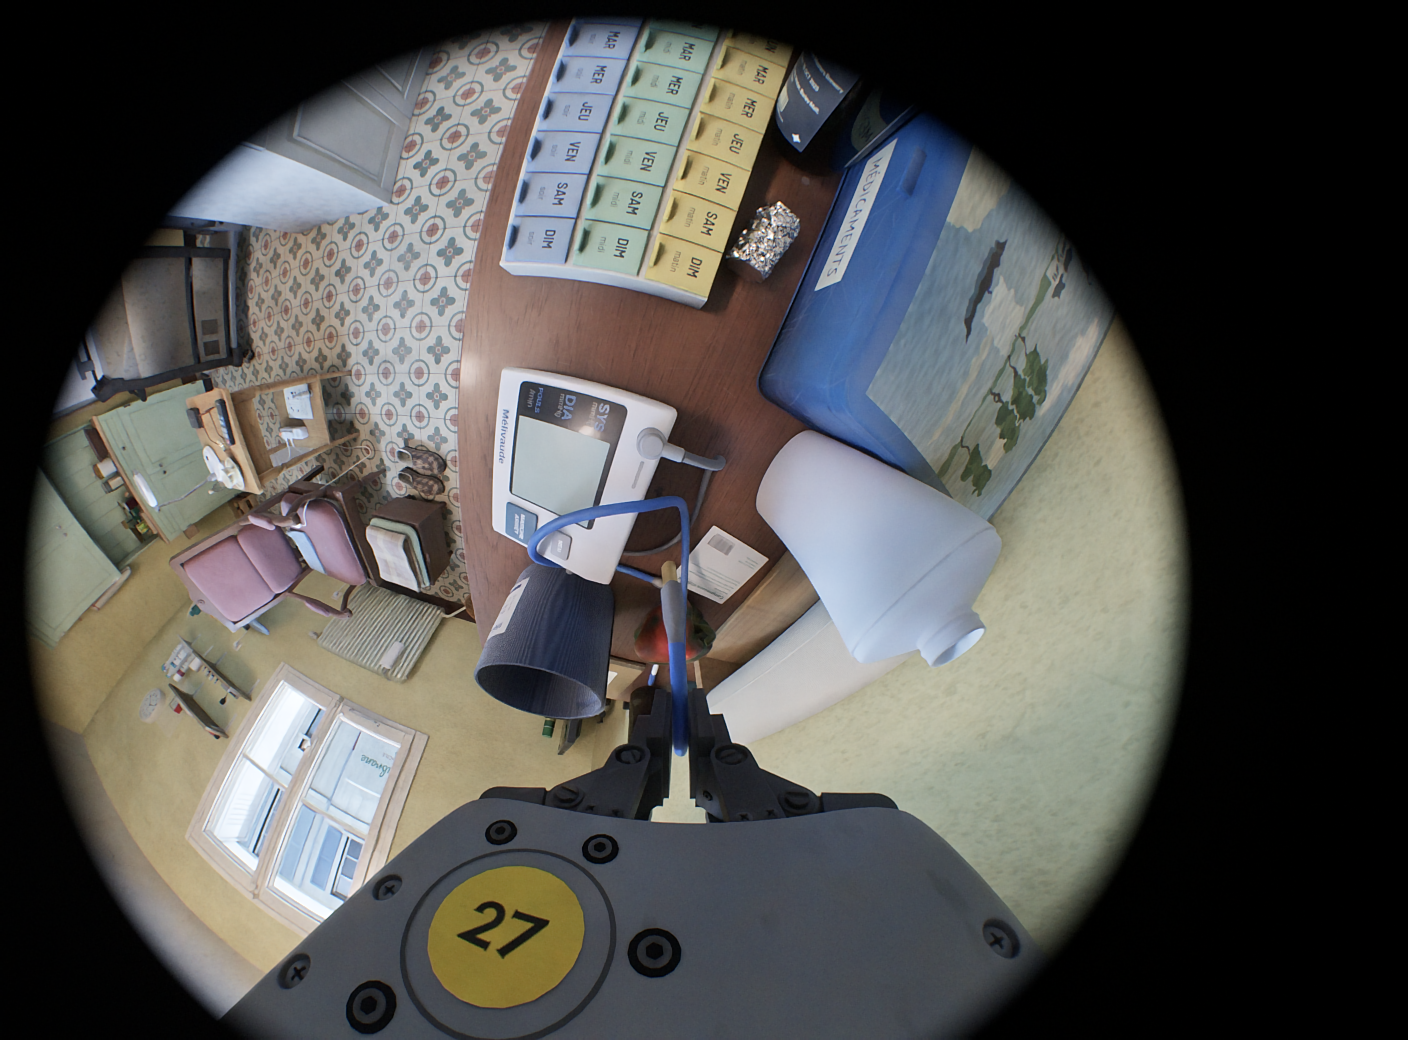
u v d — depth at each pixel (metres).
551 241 0.069
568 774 1.192
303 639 1.101
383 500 1.161
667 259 0.074
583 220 0.060
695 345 0.124
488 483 0.212
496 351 0.133
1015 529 0.064
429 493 1.069
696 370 0.136
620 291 0.103
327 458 0.944
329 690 0.998
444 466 1.009
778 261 0.070
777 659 0.207
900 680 0.155
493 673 0.244
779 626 0.298
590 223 0.061
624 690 0.481
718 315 0.107
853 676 0.144
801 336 0.084
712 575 0.257
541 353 0.136
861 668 0.138
